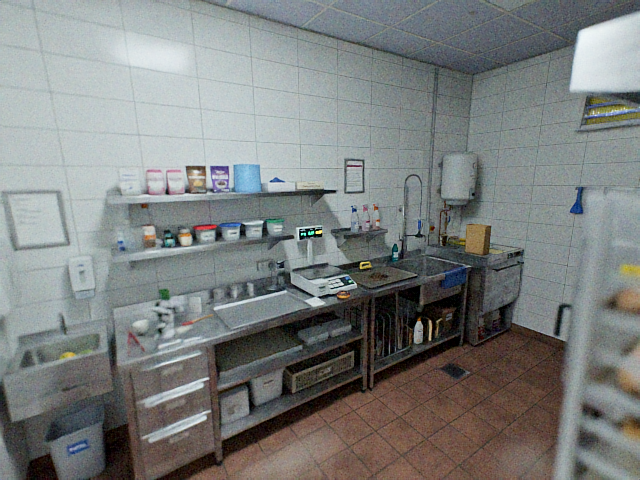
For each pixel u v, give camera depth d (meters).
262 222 2.444
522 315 3.727
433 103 3.569
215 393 2.004
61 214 1.946
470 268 3.318
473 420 2.463
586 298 0.777
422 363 3.196
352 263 3.274
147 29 2.044
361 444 2.251
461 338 3.479
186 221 2.345
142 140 2.118
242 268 2.642
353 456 2.157
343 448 2.220
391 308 3.029
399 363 3.202
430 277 2.974
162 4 2.067
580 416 0.842
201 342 1.871
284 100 2.611
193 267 2.425
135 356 1.725
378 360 2.915
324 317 2.946
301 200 2.848
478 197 3.983
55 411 2.104
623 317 0.746
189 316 2.206
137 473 1.825
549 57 3.230
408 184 3.568
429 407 2.598
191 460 1.990
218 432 2.059
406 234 3.683
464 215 4.166
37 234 1.907
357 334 2.647
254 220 2.542
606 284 1.346
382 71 3.114
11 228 1.840
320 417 2.501
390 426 2.406
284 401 2.388
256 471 2.061
